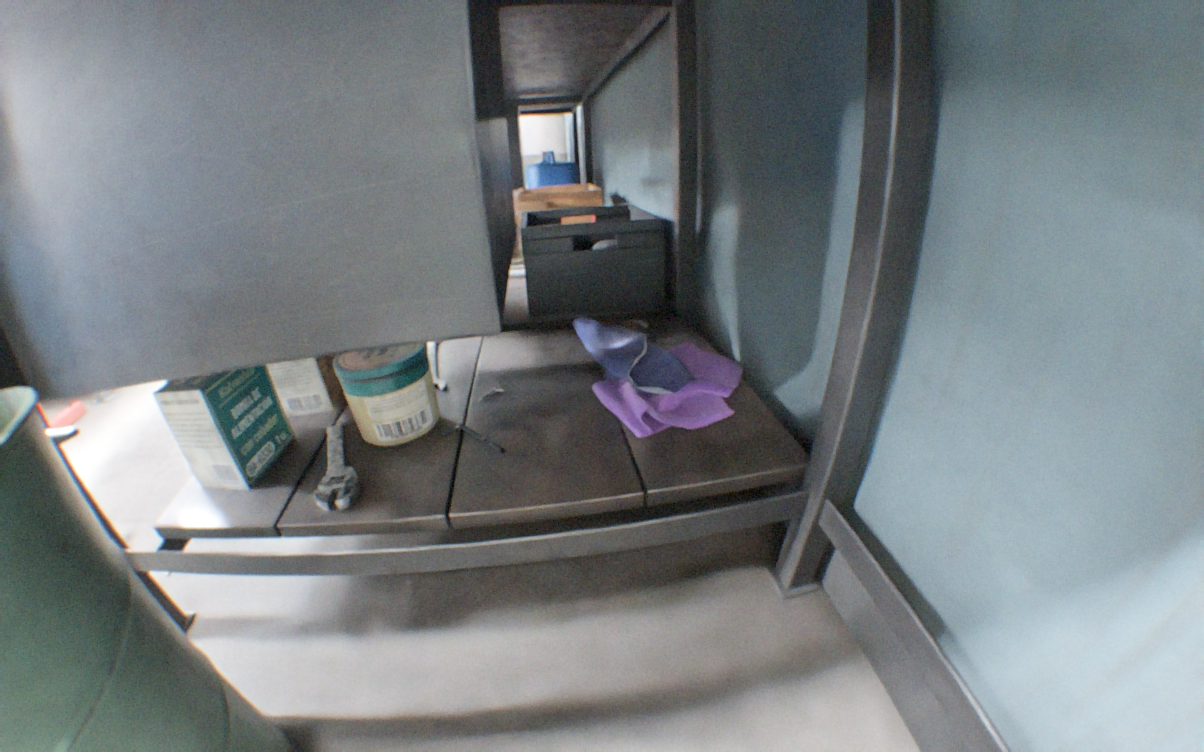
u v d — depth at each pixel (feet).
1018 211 0.760
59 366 0.921
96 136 0.674
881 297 1.142
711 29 2.124
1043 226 0.701
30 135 0.590
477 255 1.065
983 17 0.663
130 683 0.529
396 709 1.367
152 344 0.984
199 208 0.856
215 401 1.380
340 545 2.113
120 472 2.559
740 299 2.448
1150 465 0.497
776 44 1.576
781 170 1.796
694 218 2.763
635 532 1.510
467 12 0.784
